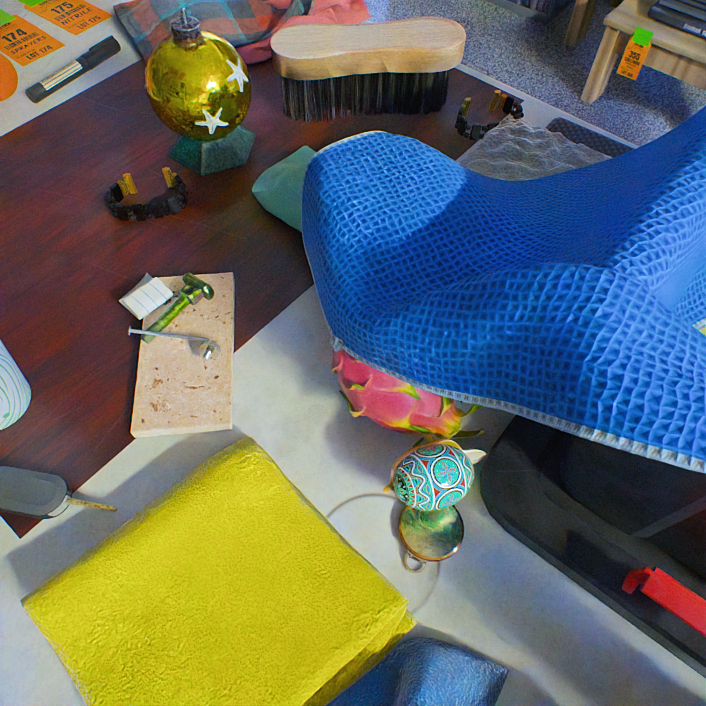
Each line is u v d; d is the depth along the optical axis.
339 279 0.381
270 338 0.507
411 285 0.379
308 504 0.419
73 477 0.439
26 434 0.457
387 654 0.369
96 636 0.365
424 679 0.342
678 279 0.344
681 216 0.301
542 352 0.278
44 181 0.609
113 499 0.431
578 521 0.403
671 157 0.343
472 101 0.682
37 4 0.793
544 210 0.428
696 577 0.392
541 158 0.562
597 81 1.815
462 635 0.384
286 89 0.639
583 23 1.992
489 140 0.582
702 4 1.605
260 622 0.372
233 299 0.520
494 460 0.427
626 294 0.266
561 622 0.388
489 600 0.395
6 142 0.642
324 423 0.464
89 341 0.503
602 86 1.862
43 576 0.403
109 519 0.424
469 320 0.303
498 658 0.377
